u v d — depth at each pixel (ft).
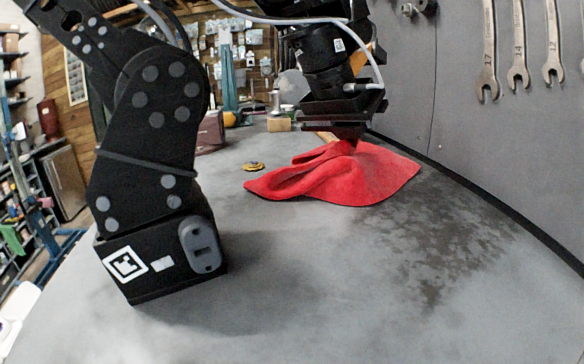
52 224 5.129
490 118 0.731
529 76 0.468
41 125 4.724
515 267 0.469
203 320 0.453
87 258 0.597
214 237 0.501
